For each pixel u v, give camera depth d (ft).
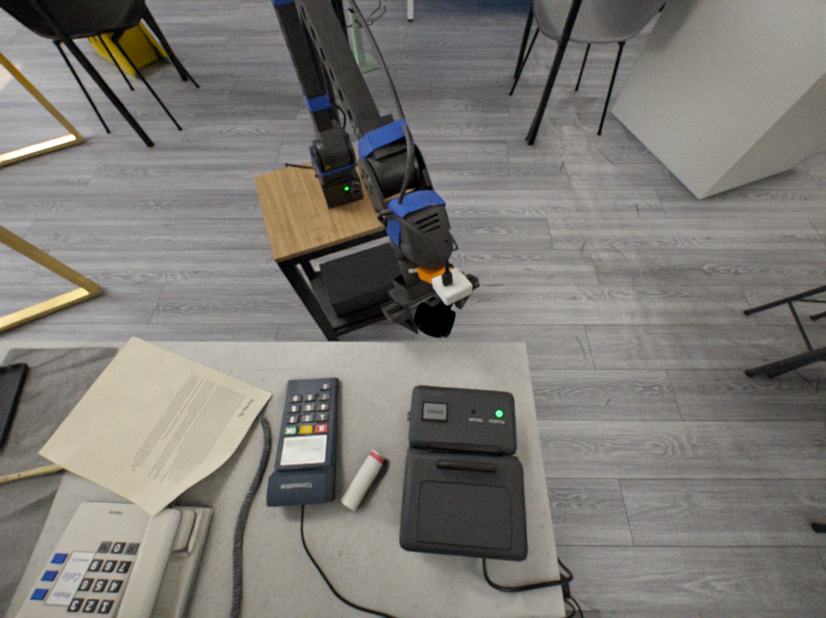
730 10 4.497
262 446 1.750
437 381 1.893
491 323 4.699
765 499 3.718
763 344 4.524
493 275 5.049
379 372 1.919
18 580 1.504
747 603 3.321
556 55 4.987
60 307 4.801
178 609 1.403
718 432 4.034
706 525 3.616
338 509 1.620
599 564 3.474
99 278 5.089
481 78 7.283
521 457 1.715
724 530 3.594
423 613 1.445
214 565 1.526
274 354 1.973
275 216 2.868
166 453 1.737
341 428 1.786
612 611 3.306
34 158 6.290
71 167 6.172
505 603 1.457
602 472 3.854
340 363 1.945
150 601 1.320
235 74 7.437
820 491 3.747
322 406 1.749
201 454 1.710
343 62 1.389
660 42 5.445
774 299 4.826
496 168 6.055
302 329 4.684
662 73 5.568
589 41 4.893
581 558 3.498
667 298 4.849
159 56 7.623
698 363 4.415
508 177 5.952
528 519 1.595
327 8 1.376
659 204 5.642
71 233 5.482
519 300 4.856
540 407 4.184
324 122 2.298
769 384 4.284
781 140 4.914
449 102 6.919
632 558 3.494
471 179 5.938
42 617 1.344
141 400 1.859
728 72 4.733
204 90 7.185
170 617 1.390
